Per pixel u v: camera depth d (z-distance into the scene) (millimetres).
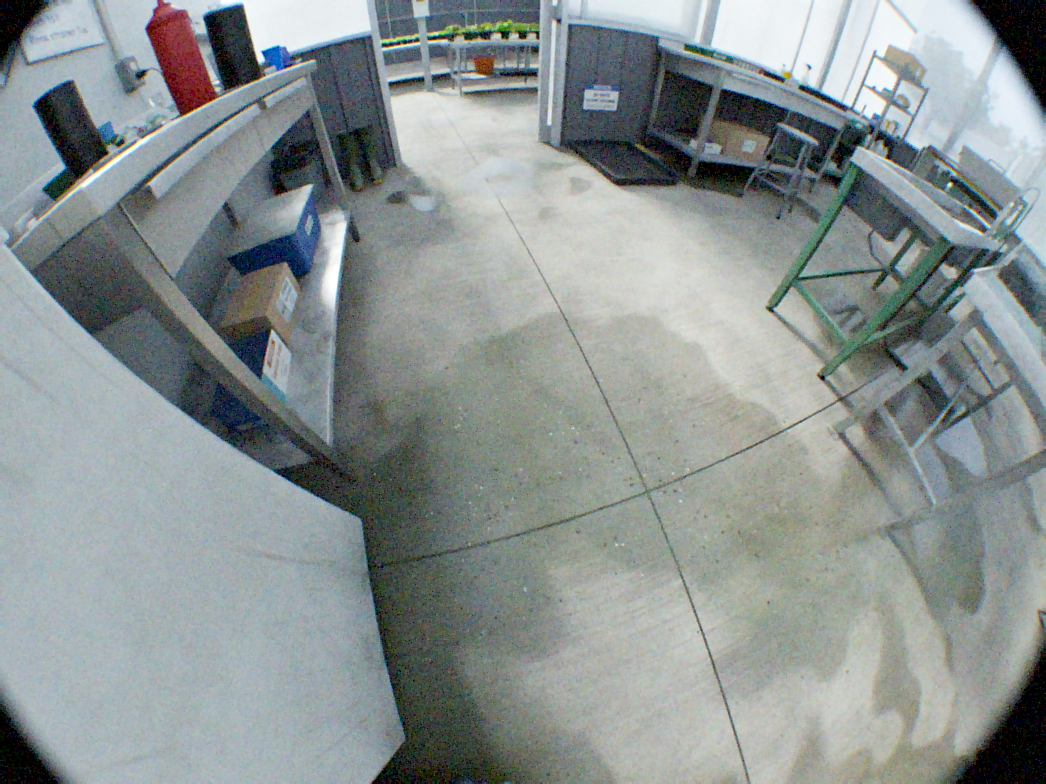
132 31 364
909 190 501
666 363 1118
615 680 611
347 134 1687
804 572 699
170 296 301
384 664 594
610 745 515
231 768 141
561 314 1244
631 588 738
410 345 1171
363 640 557
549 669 637
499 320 1229
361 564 701
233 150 441
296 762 221
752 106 2123
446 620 705
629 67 1818
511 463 934
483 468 926
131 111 512
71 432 141
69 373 145
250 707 217
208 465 321
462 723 560
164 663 152
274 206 1074
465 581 760
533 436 978
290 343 931
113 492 173
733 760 437
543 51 1731
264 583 352
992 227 435
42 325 118
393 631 683
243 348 771
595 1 1390
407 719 558
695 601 703
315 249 1197
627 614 702
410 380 1089
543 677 626
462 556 795
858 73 1648
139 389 231
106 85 369
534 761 502
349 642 502
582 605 722
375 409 1030
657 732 521
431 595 738
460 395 1056
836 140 1760
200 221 362
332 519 635
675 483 886
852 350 896
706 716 526
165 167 254
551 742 530
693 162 1928
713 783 409
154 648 150
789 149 2551
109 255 211
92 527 140
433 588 748
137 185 226
